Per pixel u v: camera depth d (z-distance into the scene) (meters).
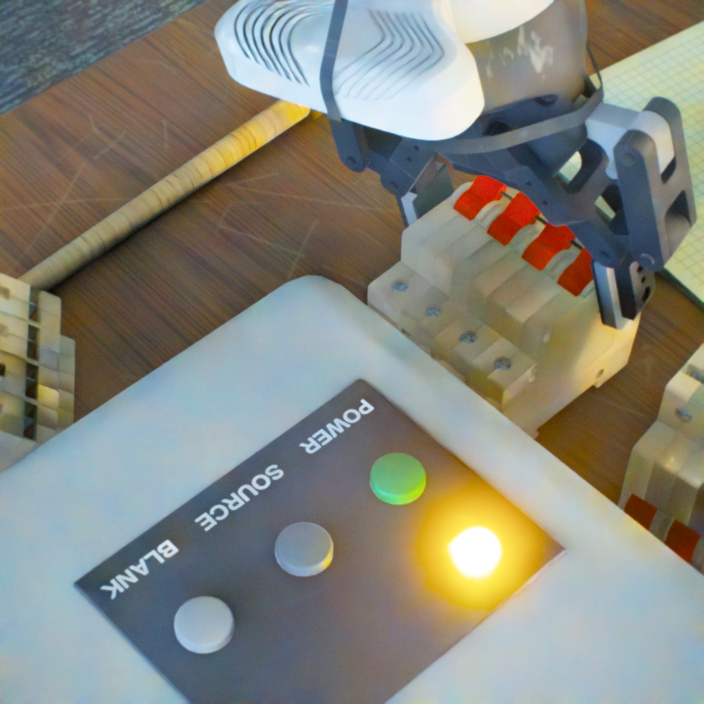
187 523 0.519
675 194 0.579
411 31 0.509
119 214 0.732
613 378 0.693
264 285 0.724
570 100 0.565
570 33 0.551
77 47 1.956
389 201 0.756
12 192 0.759
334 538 0.516
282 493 0.526
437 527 0.518
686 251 0.732
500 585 0.505
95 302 0.718
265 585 0.505
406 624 0.497
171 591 0.504
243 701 0.481
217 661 0.489
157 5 2.004
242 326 0.572
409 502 0.524
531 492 0.528
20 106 0.795
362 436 0.540
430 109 0.495
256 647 0.492
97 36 1.968
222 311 0.715
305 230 0.745
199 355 0.564
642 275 0.622
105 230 0.727
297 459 0.534
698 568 0.611
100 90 0.802
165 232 0.744
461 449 0.539
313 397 0.552
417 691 0.484
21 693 0.483
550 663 0.490
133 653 0.492
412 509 0.523
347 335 0.568
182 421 0.545
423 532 0.517
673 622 0.499
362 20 0.518
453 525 0.519
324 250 0.737
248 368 0.559
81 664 0.489
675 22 0.836
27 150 0.776
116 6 2.003
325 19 0.522
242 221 0.748
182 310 0.715
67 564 0.511
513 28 0.532
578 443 0.672
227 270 0.729
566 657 0.491
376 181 0.764
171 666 0.488
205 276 0.727
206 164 0.752
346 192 0.759
